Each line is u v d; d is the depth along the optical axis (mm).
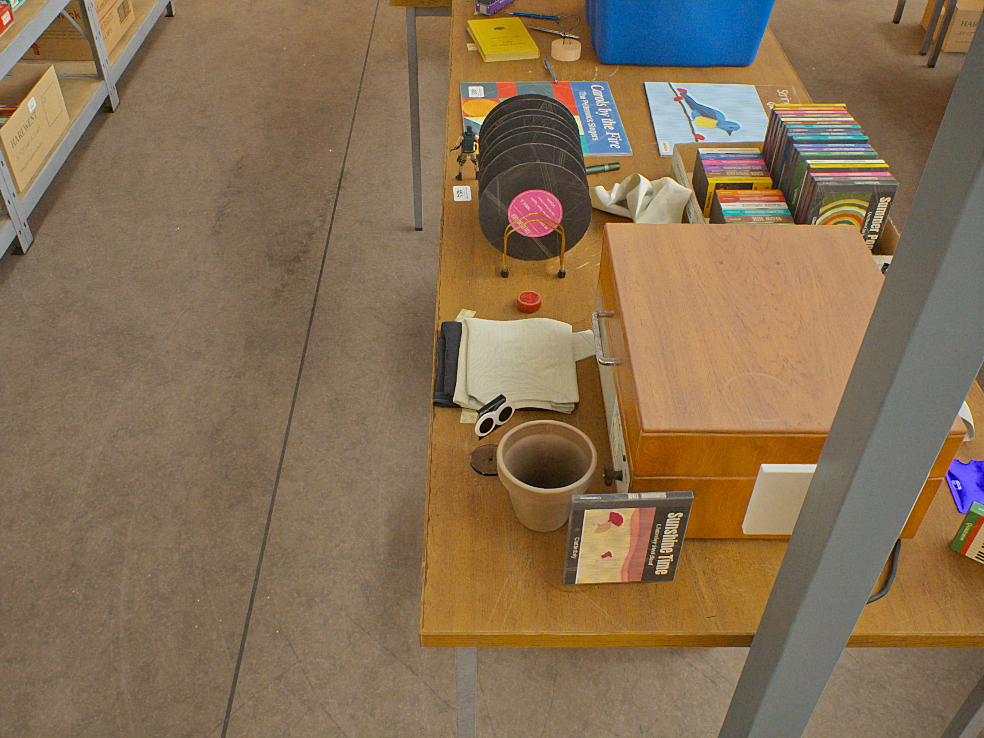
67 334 2484
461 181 1702
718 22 2001
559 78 2030
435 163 3186
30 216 2902
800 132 1555
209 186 3051
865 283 1168
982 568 1080
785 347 1073
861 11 4277
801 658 904
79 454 2165
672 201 1569
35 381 2346
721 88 1995
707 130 1853
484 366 1296
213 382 2355
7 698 1714
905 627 1020
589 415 1257
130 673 1756
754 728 994
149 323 2524
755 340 1081
